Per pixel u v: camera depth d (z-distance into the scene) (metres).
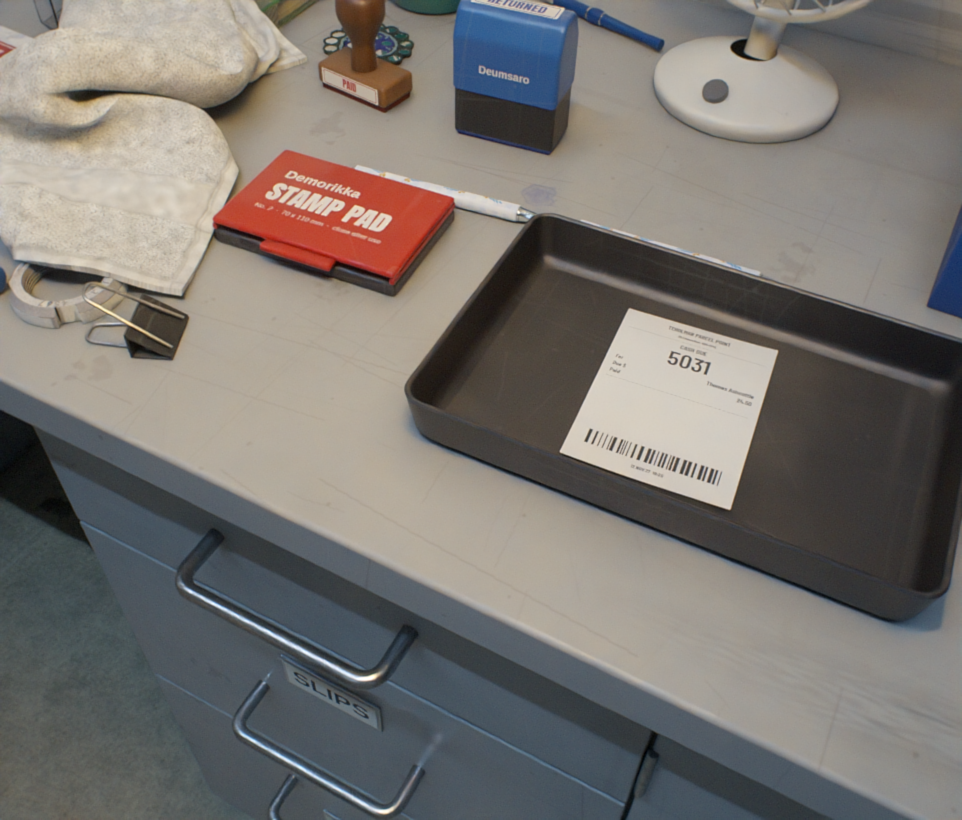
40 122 0.541
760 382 0.474
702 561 0.408
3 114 0.539
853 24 0.729
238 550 0.545
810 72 0.650
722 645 0.381
